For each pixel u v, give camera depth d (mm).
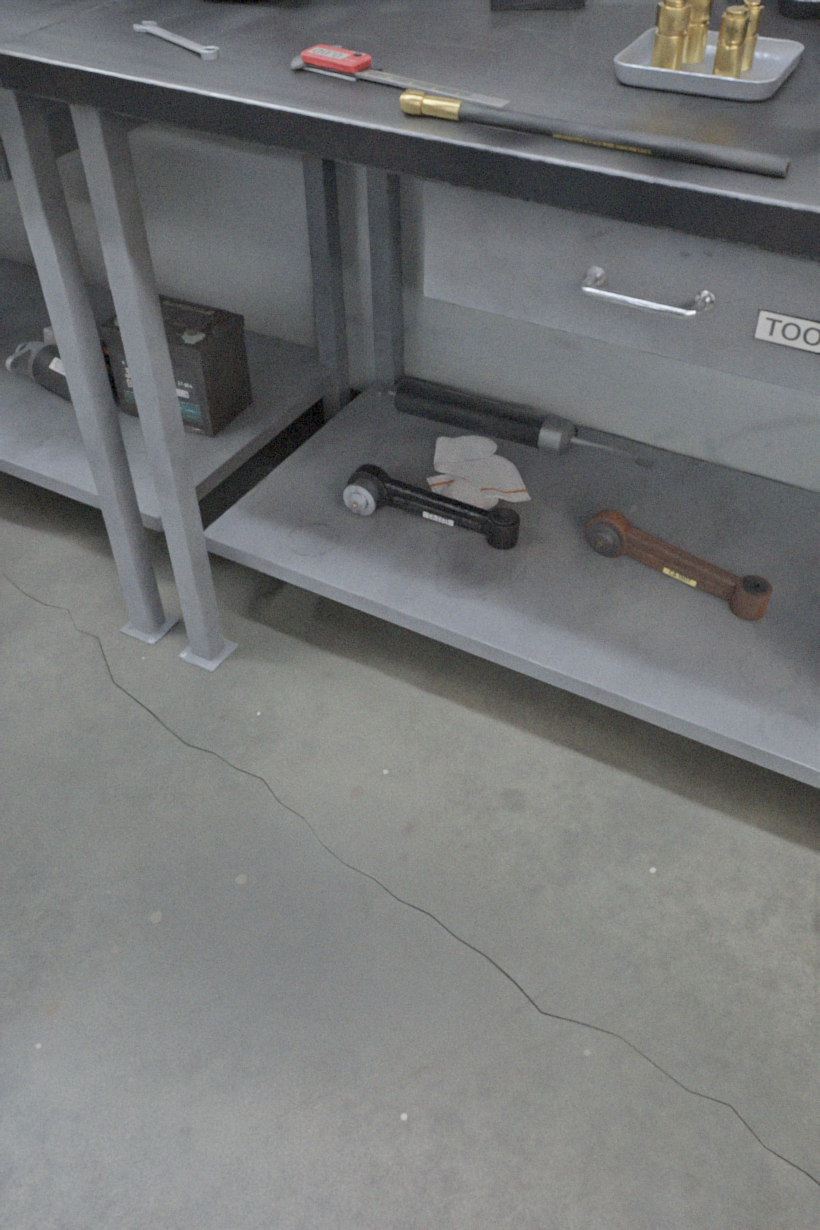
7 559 1962
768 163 858
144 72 1081
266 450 2196
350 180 1882
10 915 1434
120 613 1853
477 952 1380
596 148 918
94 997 1348
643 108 983
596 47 1110
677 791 1557
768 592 1491
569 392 1914
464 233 1027
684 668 1454
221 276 2169
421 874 1465
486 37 1142
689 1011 1319
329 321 1971
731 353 963
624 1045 1290
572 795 1556
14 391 1993
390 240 1804
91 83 1103
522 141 933
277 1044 1299
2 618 1850
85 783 1589
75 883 1467
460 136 944
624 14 1189
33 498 2093
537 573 1600
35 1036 1314
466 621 1529
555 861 1476
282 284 2101
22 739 1653
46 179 1313
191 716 1680
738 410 1769
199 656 1765
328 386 2025
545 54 1098
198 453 1840
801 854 1477
